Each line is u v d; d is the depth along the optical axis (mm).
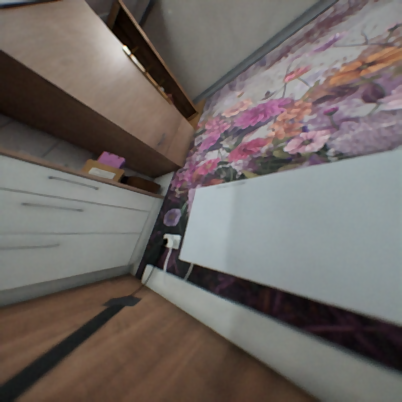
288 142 475
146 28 956
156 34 983
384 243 186
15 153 369
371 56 450
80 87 446
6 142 516
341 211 230
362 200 222
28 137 564
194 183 708
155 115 731
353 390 182
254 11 855
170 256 540
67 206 454
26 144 557
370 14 556
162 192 886
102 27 534
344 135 372
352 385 184
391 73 381
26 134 560
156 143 713
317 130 430
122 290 478
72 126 560
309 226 247
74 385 195
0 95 436
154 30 963
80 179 493
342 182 251
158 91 774
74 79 434
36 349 245
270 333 255
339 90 457
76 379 202
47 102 452
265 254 267
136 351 252
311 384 203
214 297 348
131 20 700
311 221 249
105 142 659
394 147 295
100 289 476
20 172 378
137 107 635
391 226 190
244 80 1020
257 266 264
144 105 673
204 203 454
